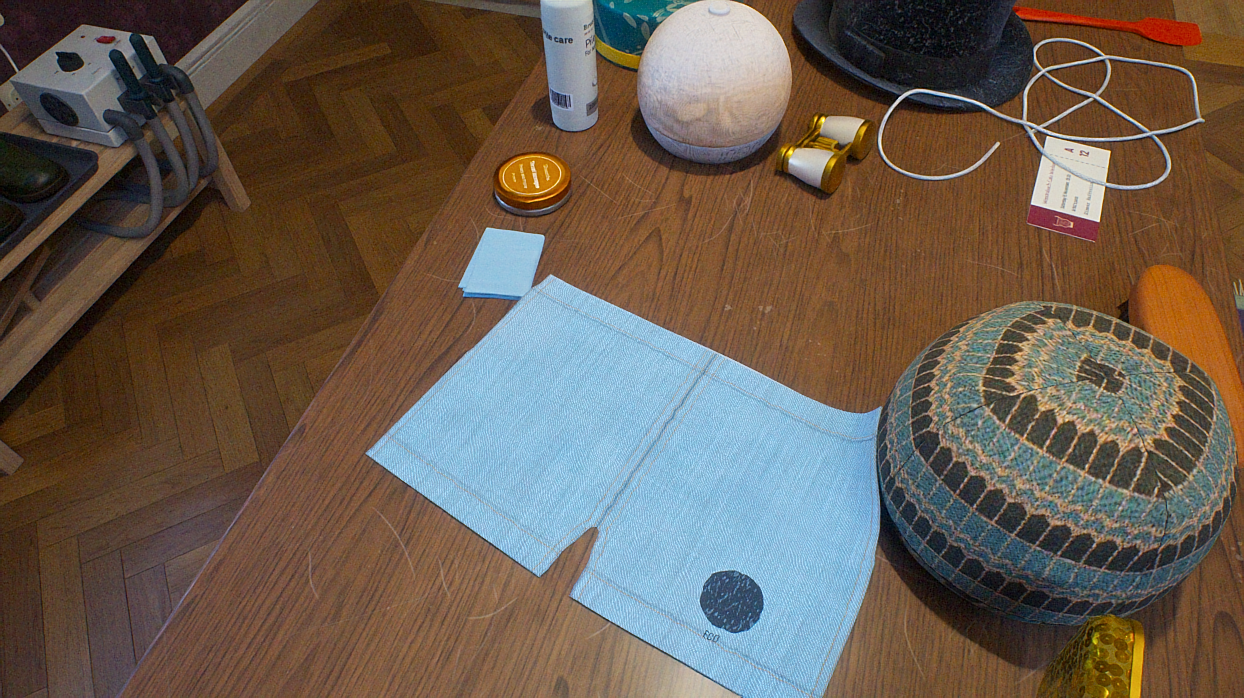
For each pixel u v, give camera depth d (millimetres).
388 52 2550
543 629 507
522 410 607
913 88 851
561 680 488
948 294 676
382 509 561
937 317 660
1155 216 730
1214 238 711
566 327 657
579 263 706
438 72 2476
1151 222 725
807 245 715
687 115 726
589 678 488
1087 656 371
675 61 714
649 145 806
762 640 498
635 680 487
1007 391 444
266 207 2104
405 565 535
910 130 814
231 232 2047
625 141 811
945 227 726
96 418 1699
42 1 1855
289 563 537
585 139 814
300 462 586
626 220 739
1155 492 408
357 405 616
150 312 1882
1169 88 850
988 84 854
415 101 2384
